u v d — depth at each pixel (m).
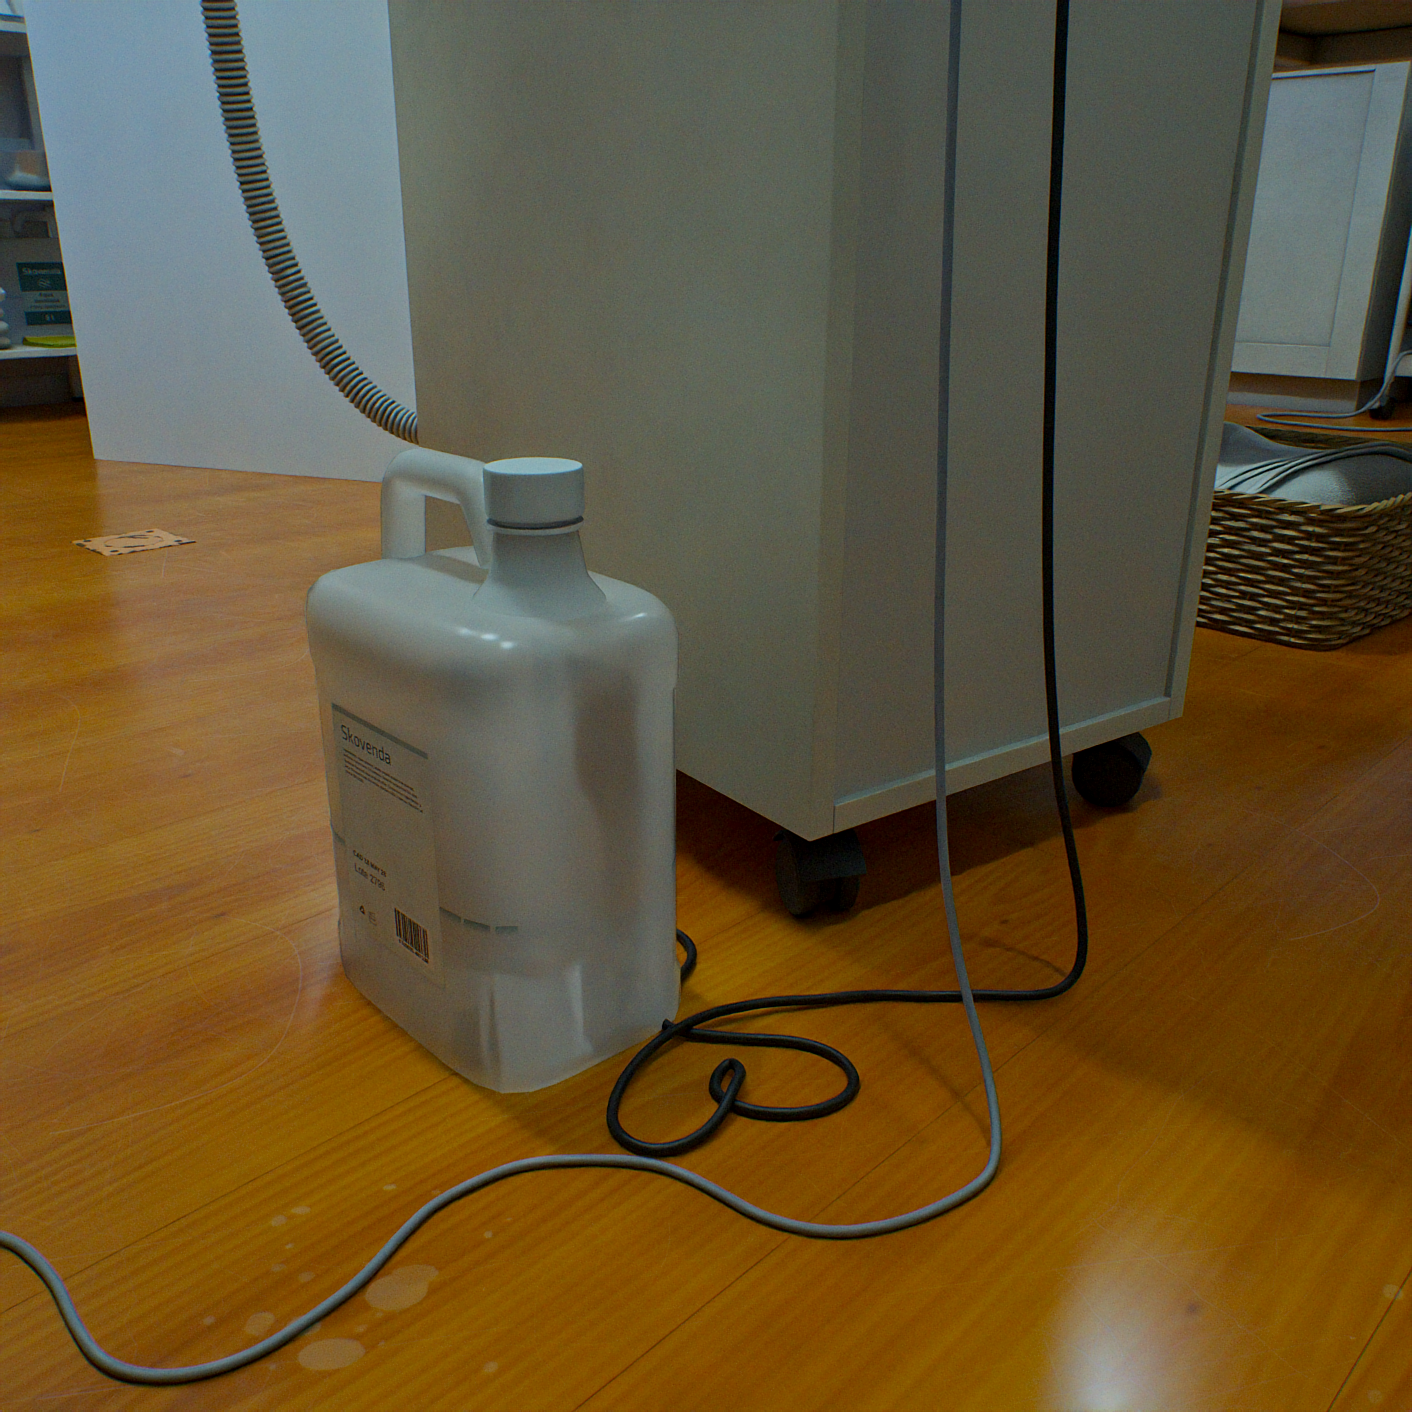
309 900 0.797
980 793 0.956
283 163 2.054
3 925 0.767
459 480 0.604
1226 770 0.999
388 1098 0.614
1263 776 0.988
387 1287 0.503
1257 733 1.075
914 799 0.766
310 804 0.933
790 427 0.665
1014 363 0.721
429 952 0.621
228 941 0.751
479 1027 0.609
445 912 0.601
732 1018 0.678
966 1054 0.648
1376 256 2.924
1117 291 0.756
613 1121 0.589
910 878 0.828
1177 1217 0.540
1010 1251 0.522
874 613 0.711
